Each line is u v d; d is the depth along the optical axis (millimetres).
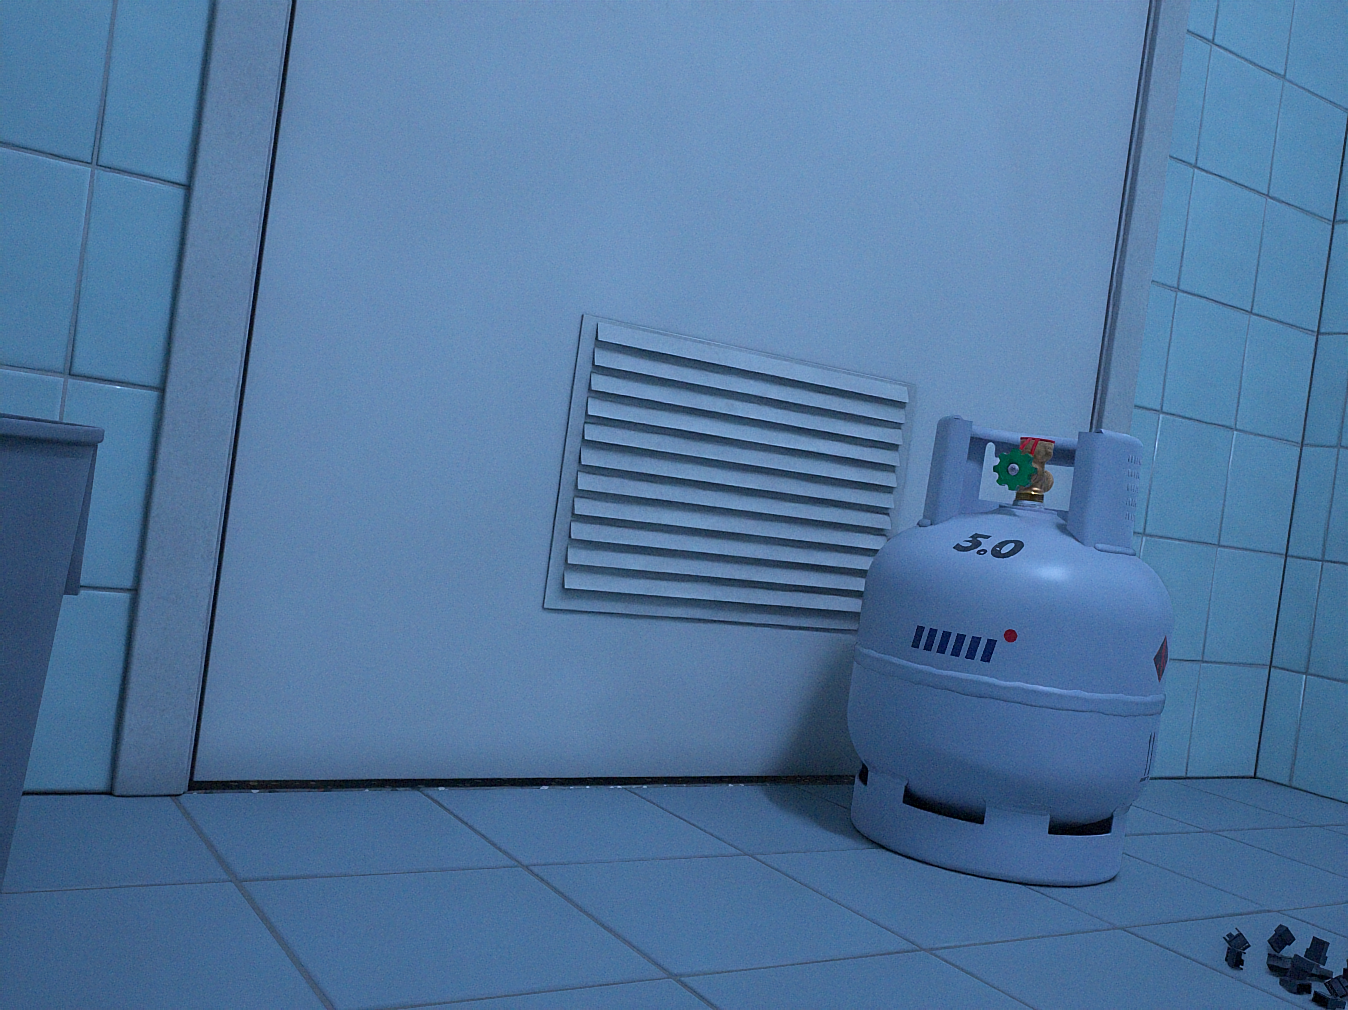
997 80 1366
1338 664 1645
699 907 872
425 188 1039
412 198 1034
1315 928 1029
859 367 1298
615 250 1137
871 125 1280
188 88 938
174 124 934
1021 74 1385
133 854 824
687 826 1077
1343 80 1701
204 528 958
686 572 1196
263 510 992
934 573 1062
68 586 691
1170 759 1623
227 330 955
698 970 758
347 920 762
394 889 827
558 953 754
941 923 909
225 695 988
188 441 946
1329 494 1680
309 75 983
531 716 1131
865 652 1121
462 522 1081
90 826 868
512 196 1081
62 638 923
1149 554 1567
